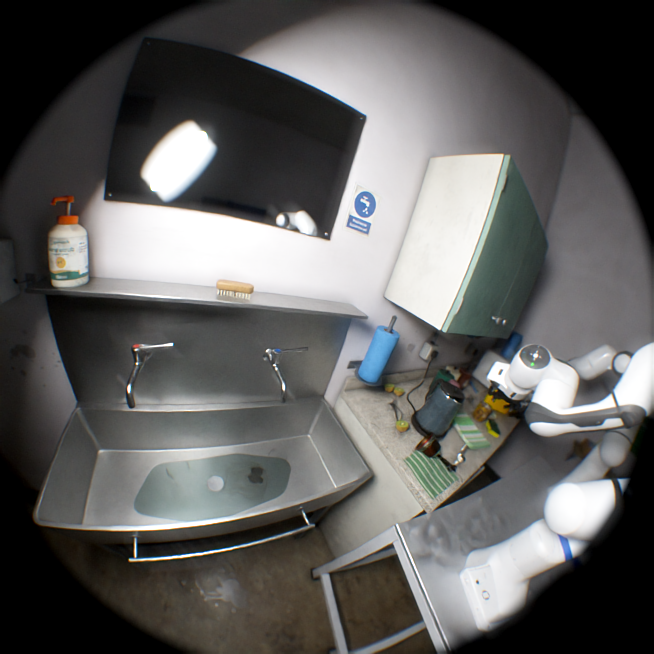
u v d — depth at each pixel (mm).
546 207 1148
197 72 266
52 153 214
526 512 448
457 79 451
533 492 527
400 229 698
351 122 452
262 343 683
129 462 557
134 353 453
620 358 371
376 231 665
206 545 787
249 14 217
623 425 150
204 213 450
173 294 429
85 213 319
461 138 593
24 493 419
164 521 447
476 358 1668
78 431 442
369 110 452
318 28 280
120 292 363
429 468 651
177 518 472
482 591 232
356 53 344
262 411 787
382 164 554
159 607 428
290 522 1047
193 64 252
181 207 415
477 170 453
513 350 1309
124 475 510
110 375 505
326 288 696
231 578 675
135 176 334
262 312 631
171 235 440
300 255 606
